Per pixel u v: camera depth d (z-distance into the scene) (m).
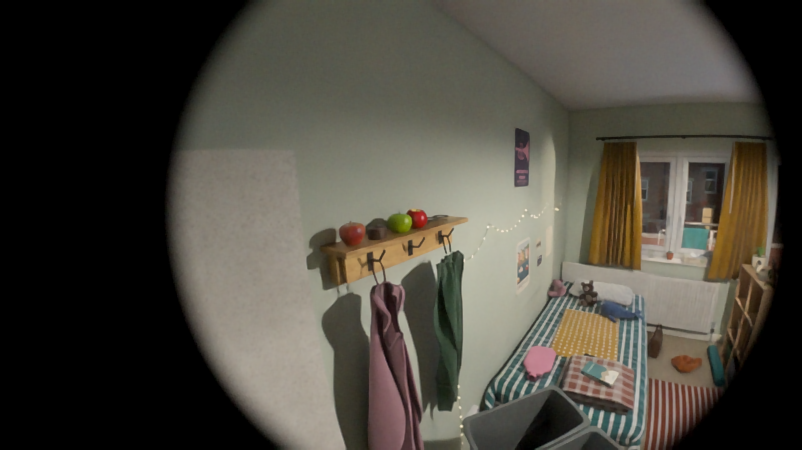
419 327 1.120
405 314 1.044
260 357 0.461
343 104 0.765
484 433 1.122
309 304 0.549
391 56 0.900
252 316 0.453
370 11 0.805
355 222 0.754
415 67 1.004
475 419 1.088
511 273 1.954
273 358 0.483
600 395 1.407
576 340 2.077
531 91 2.082
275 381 0.483
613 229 3.018
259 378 0.456
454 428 1.409
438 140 1.152
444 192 1.211
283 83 0.614
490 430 1.135
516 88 1.829
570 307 2.623
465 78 1.296
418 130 1.044
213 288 0.396
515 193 1.925
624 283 2.936
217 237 0.403
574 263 3.225
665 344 2.742
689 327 2.717
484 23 1.231
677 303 2.770
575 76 1.979
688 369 2.240
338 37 0.725
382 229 0.801
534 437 1.247
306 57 0.654
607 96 2.510
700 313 2.647
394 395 0.791
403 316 1.035
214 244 0.399
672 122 2.666
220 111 0.501
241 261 0.437
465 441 1.529
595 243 3.074
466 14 1.149
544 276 2.717
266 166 0.465
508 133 1.759
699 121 2.528
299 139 0.665
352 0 0.744
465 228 1.381
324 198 0.739
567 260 3.467
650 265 2.961
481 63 1.415
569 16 1.149
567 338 2.110
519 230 2.038
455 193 1.285
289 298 0.513
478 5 1.078
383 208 0.923
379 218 0.911
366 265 0.799
